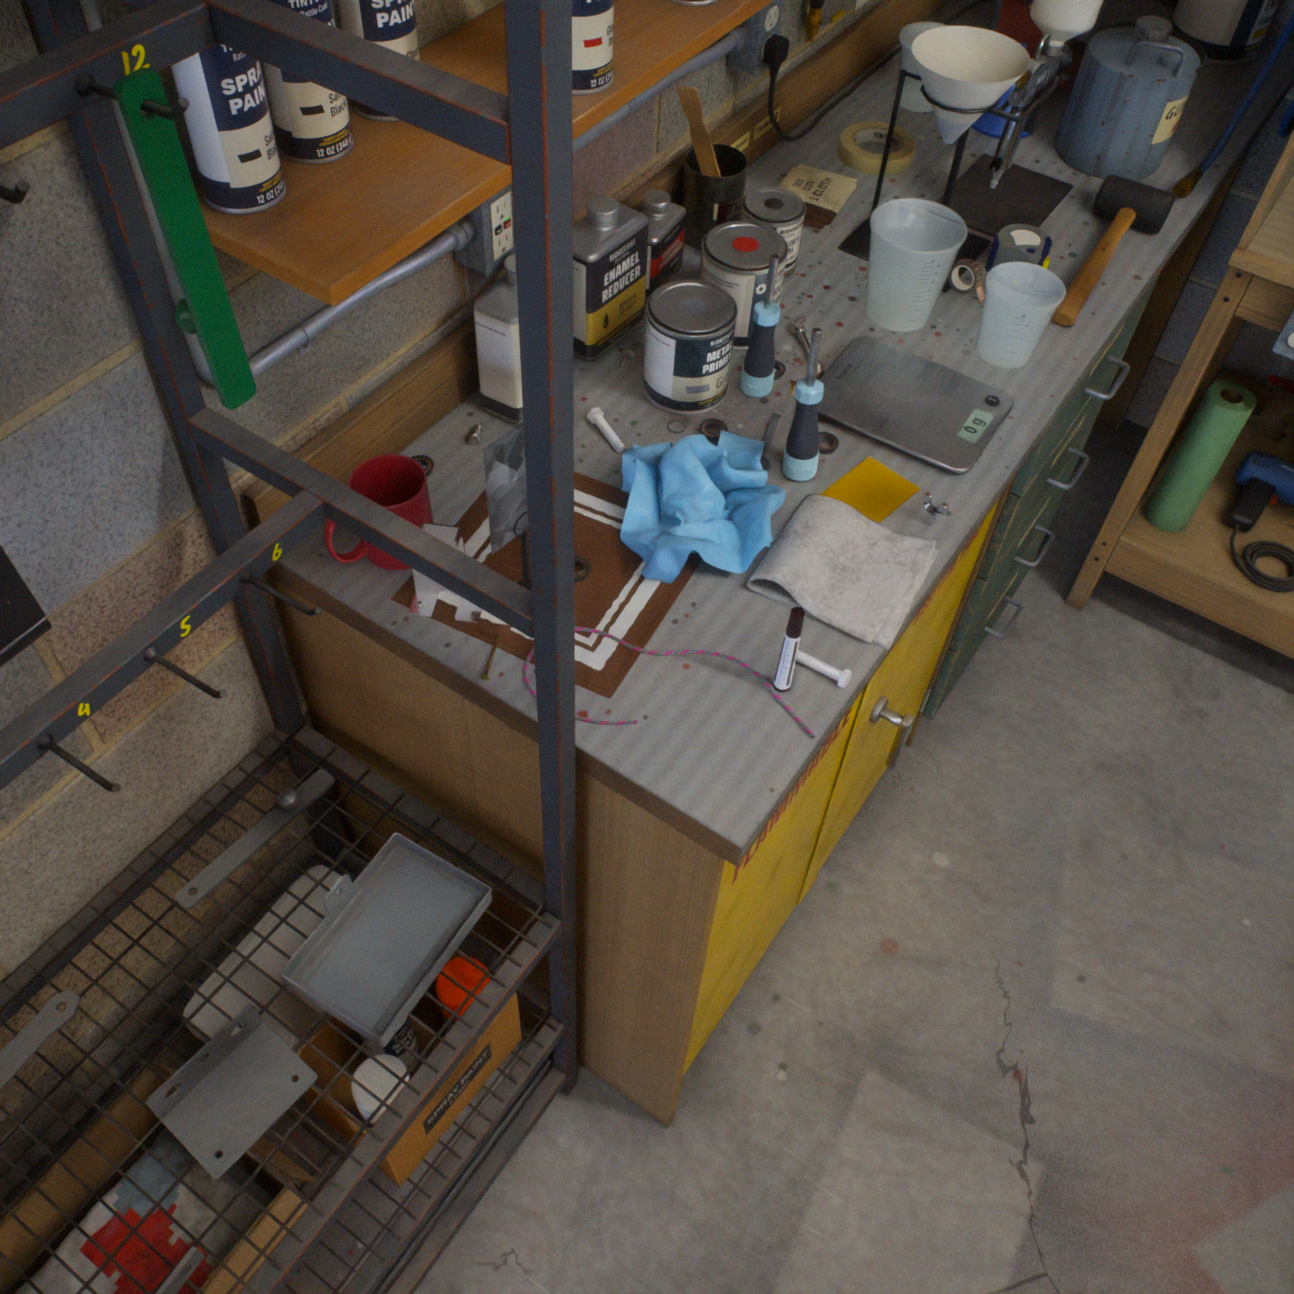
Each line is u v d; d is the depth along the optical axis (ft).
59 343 3.222
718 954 5.026
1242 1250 5.696
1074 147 6.100
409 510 4.094
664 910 4.282
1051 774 7.333
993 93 4.881
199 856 4.576
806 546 4.325
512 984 4.314
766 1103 6.048
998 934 6.664
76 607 3.726
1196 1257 5.671
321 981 4.268
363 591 4.229
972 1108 6.067
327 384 4.226
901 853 6.959
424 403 4.657
